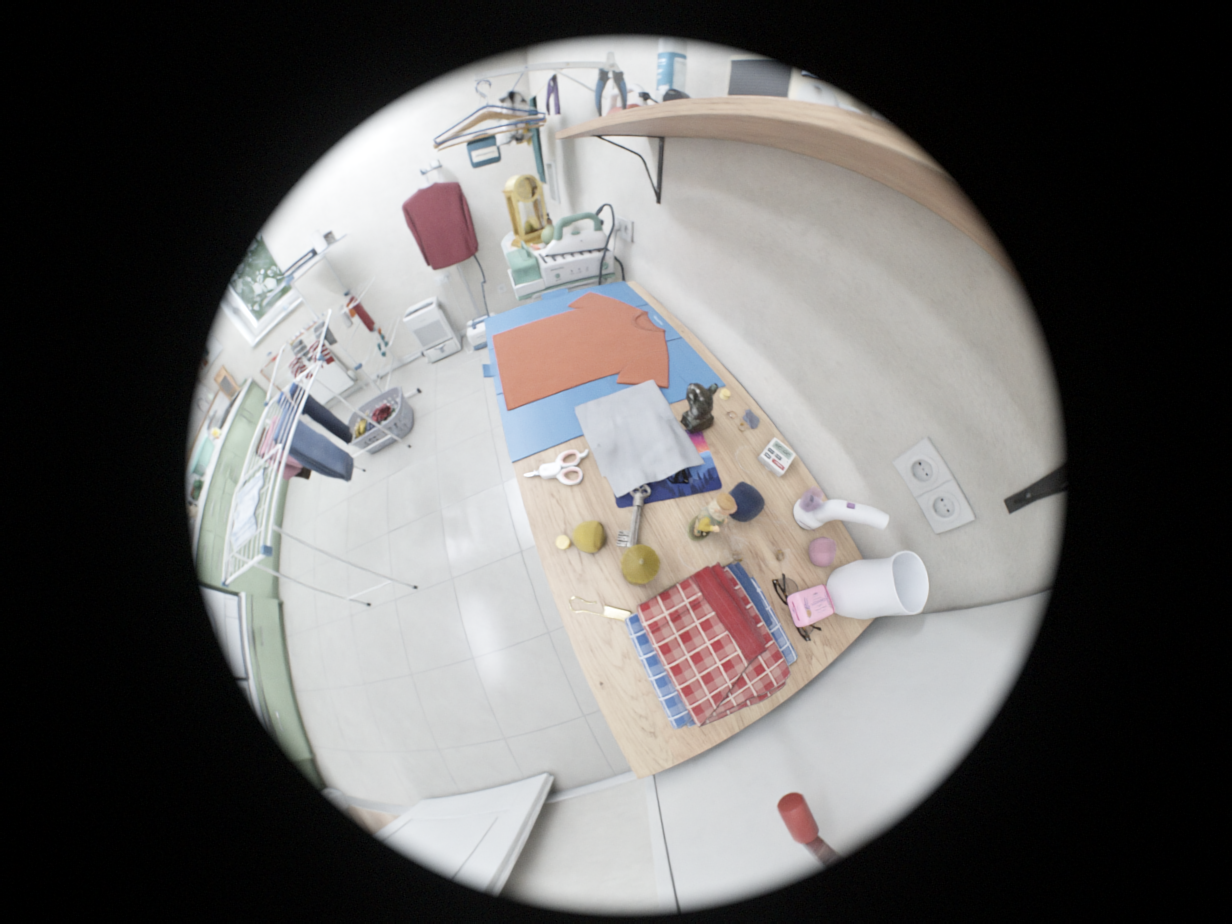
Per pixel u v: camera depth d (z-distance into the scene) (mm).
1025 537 118
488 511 1413
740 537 463
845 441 421
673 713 299
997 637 113
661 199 545
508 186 849
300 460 735
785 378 507
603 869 290
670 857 123
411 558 1271
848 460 428
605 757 869
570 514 483
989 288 95
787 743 251
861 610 320
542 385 618
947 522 247
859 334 311
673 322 756
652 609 354
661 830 175
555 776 807
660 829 177
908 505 323
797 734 258
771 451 522
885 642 318
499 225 1507
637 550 315
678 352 681
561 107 577
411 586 1154
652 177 514
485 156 832
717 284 557
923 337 216
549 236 1047
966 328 151
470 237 1370
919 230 140
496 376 645
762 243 384
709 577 375
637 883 221
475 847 303
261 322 834
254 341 858
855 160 103
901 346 254
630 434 541
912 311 214
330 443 937
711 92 201
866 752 149
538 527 471
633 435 540
